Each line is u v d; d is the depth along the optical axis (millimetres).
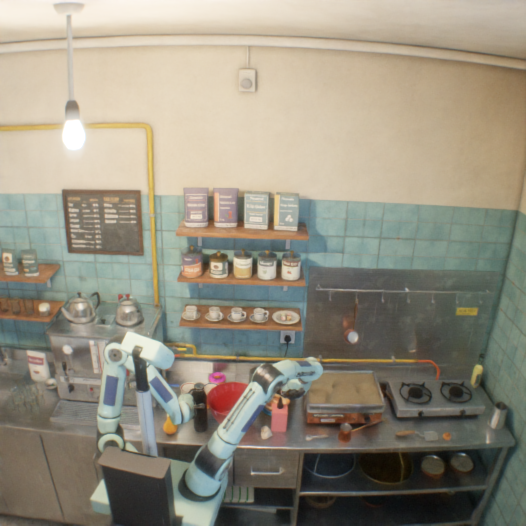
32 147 2405
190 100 2319
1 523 2628
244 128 2368
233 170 2446
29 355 2630
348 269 2631
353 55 2227
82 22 1569
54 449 2342
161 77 2277
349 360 2802
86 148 2408
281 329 2521
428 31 1560
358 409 2391
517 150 2374
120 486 1571
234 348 2830
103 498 1769
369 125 2351
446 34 1585
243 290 2690
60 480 2430
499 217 2512
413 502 2737
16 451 2361
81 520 2555
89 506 2502
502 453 2358
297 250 2599
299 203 2504
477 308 2710
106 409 1800
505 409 2391
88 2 1144
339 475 2556
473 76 2243
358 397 2458
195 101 2320
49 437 2311
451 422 2454
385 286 2666
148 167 2396
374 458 2701
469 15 1117
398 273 2636
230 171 2448
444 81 2259
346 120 2345
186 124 2363
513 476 2325
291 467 2345
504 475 2424
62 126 2317
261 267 2416
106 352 1759
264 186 2475
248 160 2427
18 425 2302
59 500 2496
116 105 2328
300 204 2506
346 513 2673
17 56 2229
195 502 1788
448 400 2519
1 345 2862
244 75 2238
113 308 2631
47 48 2165
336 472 2597
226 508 2753
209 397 2453
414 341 2796
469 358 2842
